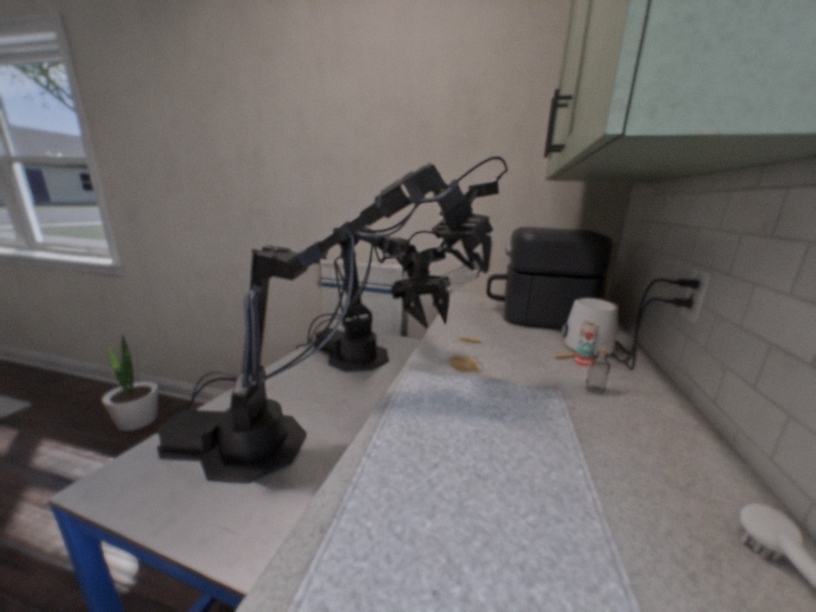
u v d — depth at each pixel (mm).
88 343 2341
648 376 824
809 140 386
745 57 348
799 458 461
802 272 490
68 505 596
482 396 705
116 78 1694
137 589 1152
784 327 509
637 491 489
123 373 1842
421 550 391
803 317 479
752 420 550
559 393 727
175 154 1730
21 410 2040
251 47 1476
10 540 1296
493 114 1306
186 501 611
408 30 1301
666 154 519
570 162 674
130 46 1625
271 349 1930
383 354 1193
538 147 1298
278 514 592
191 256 1890
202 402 2171
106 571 683
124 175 1852
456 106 1332
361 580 358
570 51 929
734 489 499
